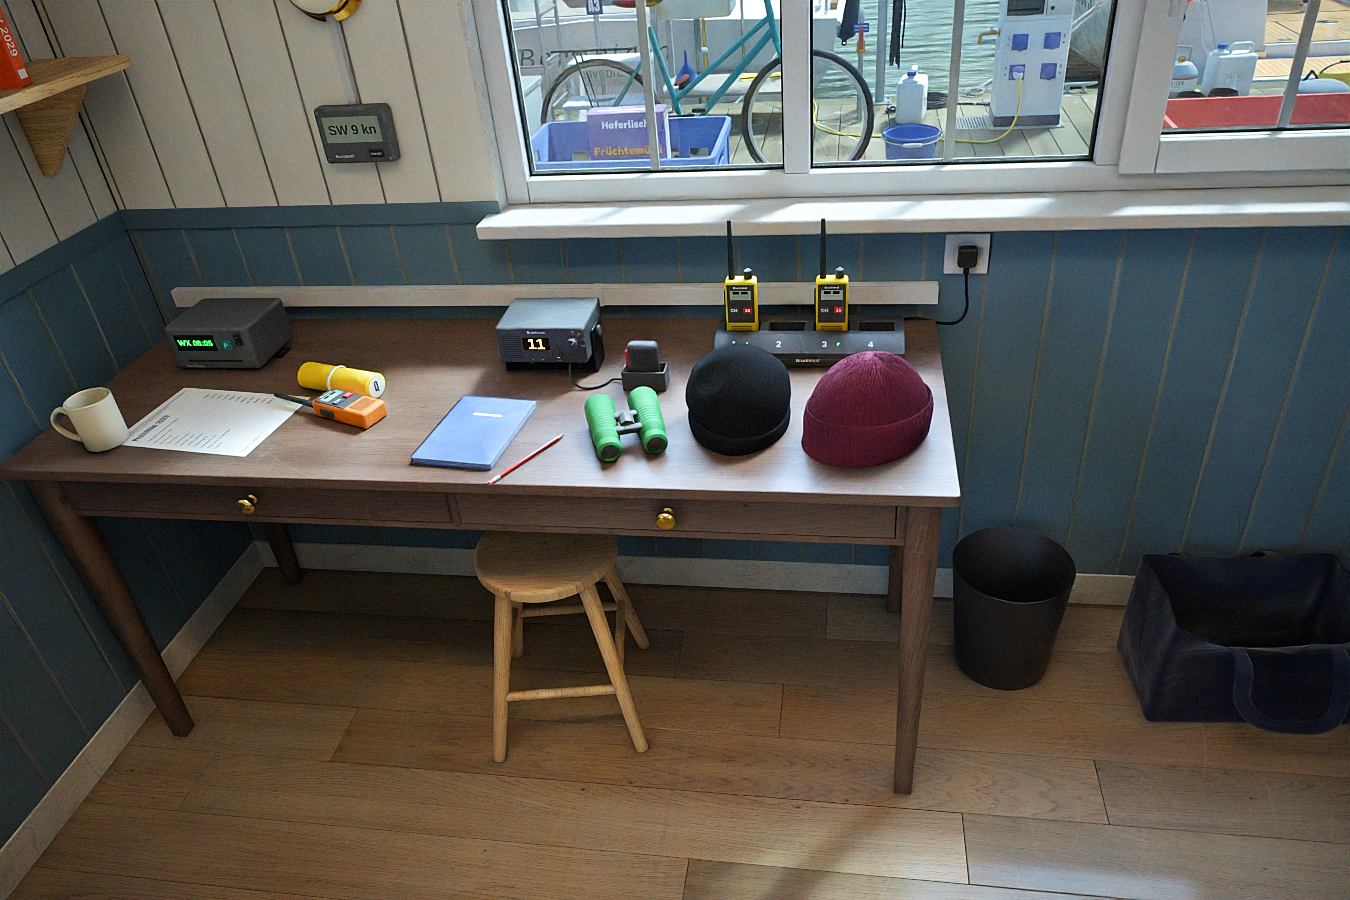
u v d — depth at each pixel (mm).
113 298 2117
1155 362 1958
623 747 2064
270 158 2003
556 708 2169
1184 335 1918
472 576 2577
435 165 1957
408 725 2160
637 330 2026
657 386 1796
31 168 1899
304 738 2151
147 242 2162
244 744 2150
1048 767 1942
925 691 2130
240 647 2414
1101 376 1993
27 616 1911
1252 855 1752
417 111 1901
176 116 1983
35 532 1926
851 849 1824
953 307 1959
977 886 1742
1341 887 1690
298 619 2485
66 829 1995
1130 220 1731
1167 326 1913
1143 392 1999
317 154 1984
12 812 1886
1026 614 1960
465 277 2090
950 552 2303
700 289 1991
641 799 1951
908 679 1734
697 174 1943
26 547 1906
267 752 2125
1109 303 1905
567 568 1879
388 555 2582
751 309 1839
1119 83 1724
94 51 1932
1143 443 2064
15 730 1889
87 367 2049
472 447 1666
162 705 2125
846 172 1886
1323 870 1719
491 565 1903
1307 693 1949
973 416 2090
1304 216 1682
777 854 1826
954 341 2000
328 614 2493
